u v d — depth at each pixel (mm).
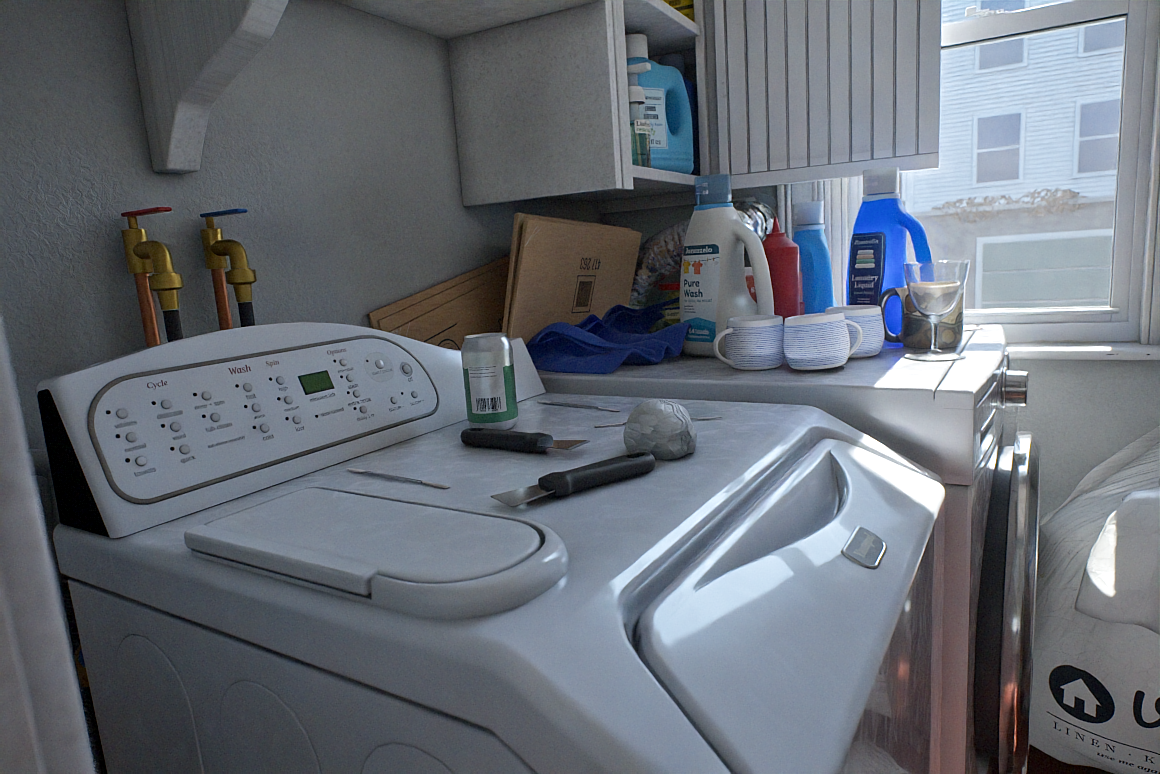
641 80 1535
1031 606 1004
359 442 882
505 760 431
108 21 849
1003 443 1596
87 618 707
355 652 484
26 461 191
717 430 875
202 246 958
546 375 1257
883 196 1376
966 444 924
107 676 708
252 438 777
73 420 657
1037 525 1045
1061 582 1378
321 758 535
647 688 430
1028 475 1089
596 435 894
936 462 947
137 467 680
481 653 425
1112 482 1390
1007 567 1024
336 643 494
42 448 800
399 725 479
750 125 1623
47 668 195
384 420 921
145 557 619
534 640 433
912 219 1355
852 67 1522
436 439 933
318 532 571
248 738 582
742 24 1590
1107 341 1503
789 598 561
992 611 1042
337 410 873
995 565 1055
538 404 1108
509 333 1353
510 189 1374
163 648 635
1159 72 1362
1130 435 1484
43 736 195
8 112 765
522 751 418
